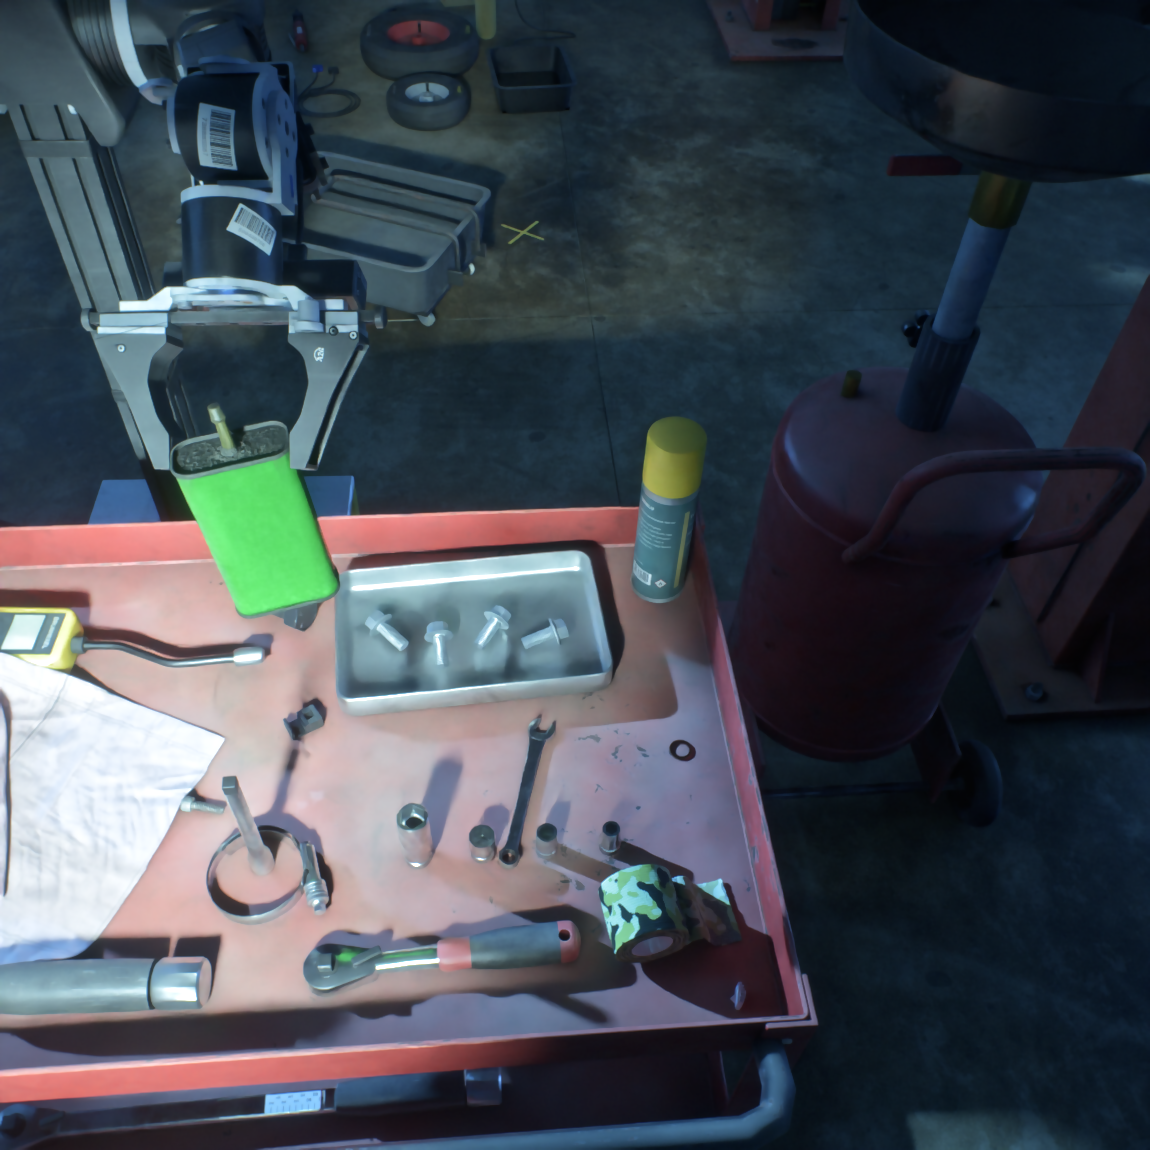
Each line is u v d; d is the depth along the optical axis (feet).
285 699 3.035
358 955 2.479
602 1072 3.438
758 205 9.996
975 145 2.969
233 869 2.689
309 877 2.625
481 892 2.666
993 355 8.539
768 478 4.687
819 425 4.415
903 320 8.826
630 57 12.091
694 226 9.718
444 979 2.519
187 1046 2.404
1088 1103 4.821
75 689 3.000
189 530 3.273
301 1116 3.288
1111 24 3.641
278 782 2.857
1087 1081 4.884
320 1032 2.432
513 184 10.133
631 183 10.205
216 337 8.425
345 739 2.952
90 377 8.054
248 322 2.038
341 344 2.001
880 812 5.777
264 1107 3.277
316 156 2.474
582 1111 3.360
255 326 8.535
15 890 2.630
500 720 3.007
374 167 8.955
